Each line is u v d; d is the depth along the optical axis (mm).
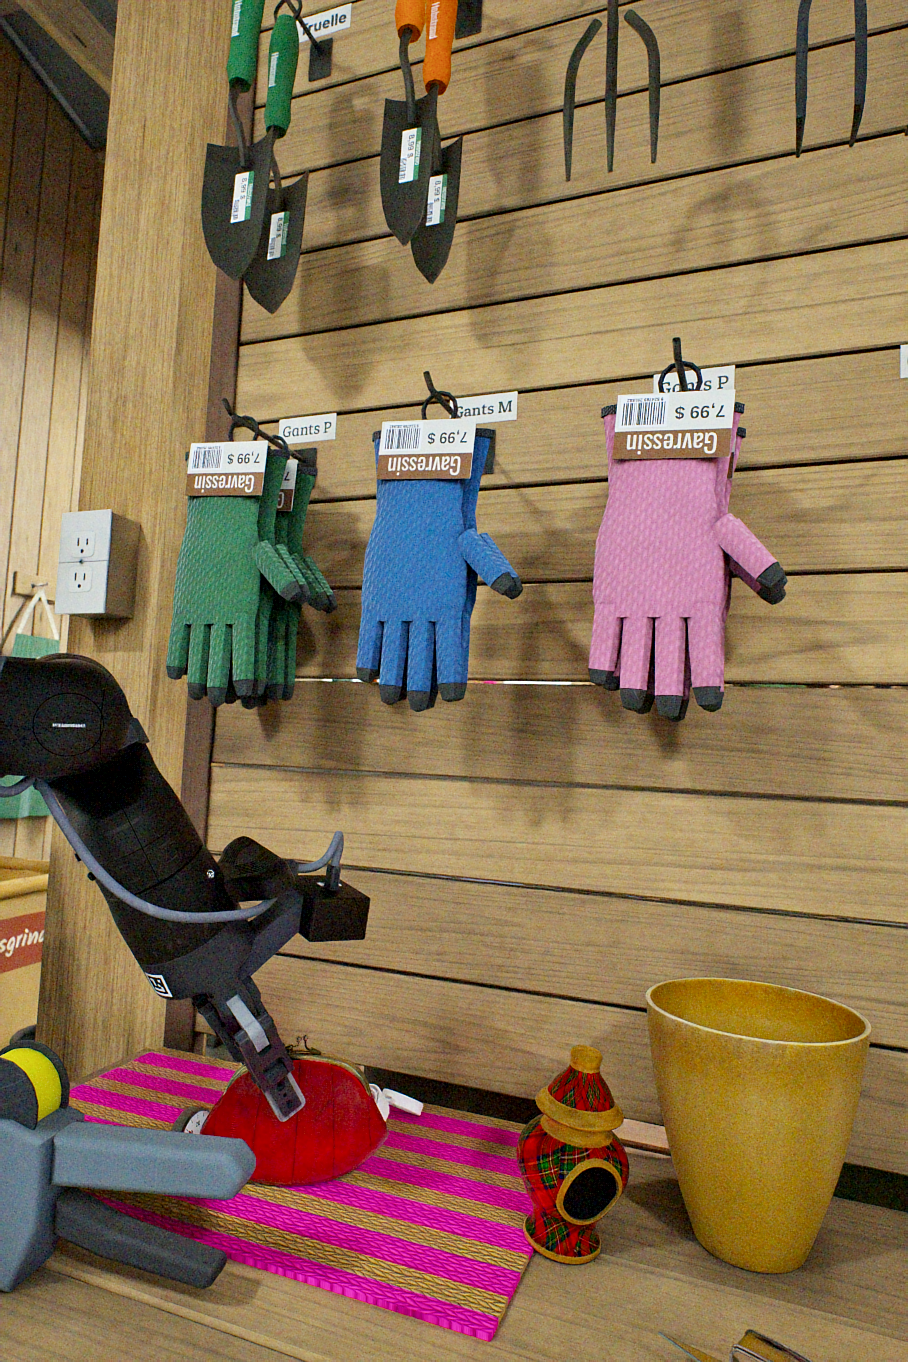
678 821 709
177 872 530
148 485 941
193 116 967
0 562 3205
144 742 561
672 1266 536
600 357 771
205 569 755
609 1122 538
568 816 744
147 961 538
